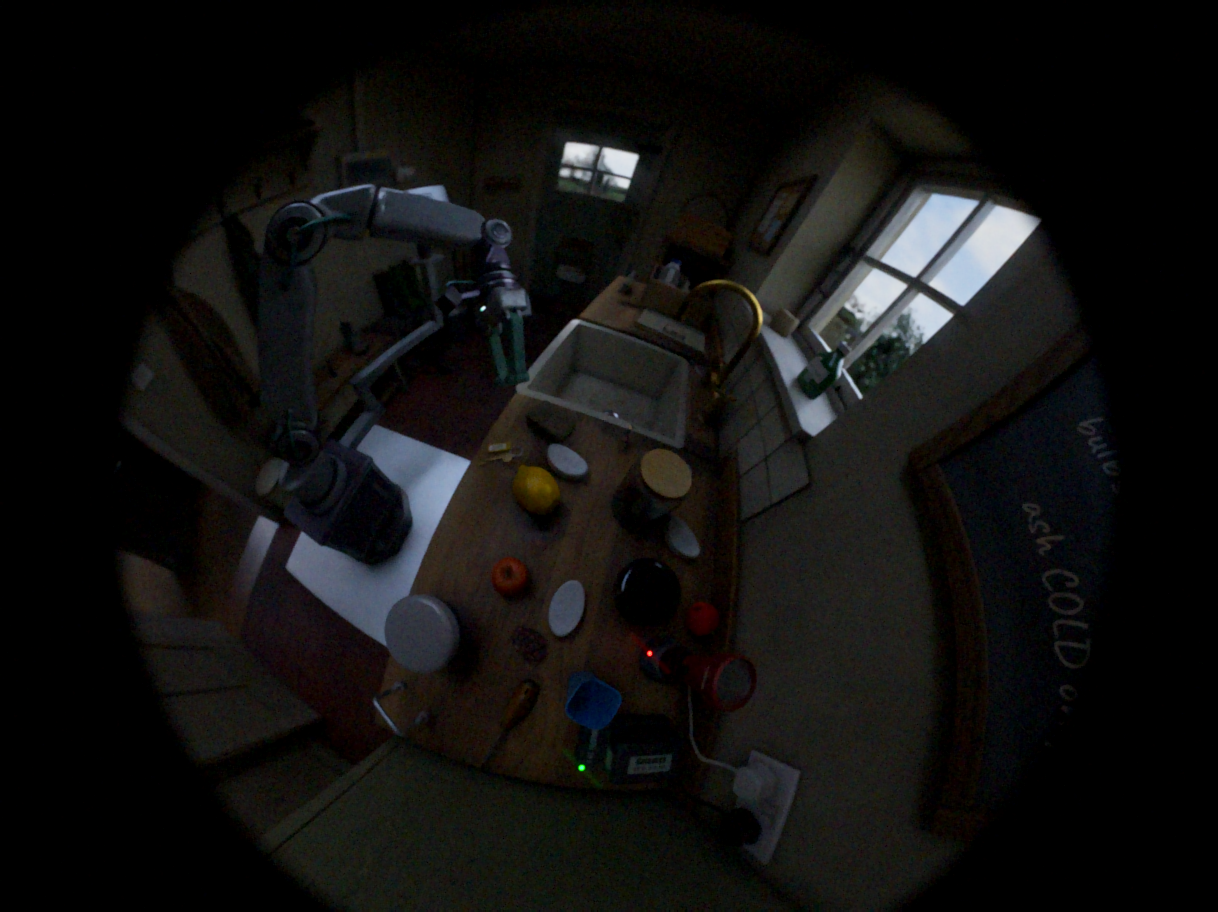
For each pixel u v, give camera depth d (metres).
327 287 0.592
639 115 0.514
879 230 0.235
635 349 0.834
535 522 0.436
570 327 0.749
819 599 0.245
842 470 0.265
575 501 0.474
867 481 0.221
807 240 0.403
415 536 0.509
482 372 1.686
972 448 0.088
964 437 0.094
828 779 0.106
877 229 0.240
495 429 0.493
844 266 0.388
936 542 0.121
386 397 1.270
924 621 0.109
